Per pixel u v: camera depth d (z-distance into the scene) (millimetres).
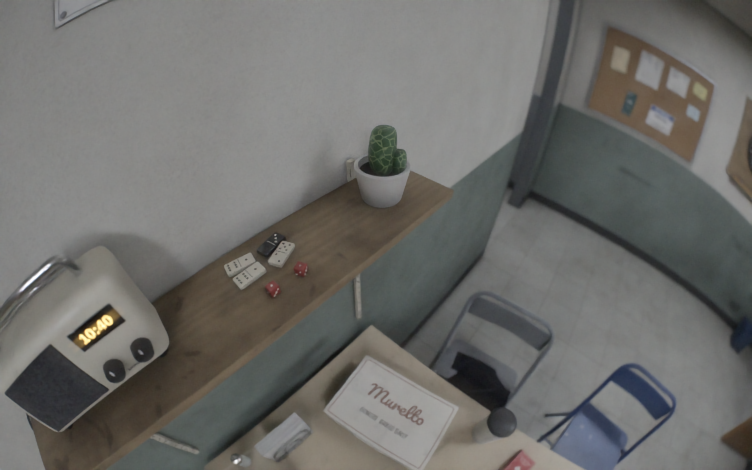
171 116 290
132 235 314
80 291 190
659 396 717
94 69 184
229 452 682
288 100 410
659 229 1996
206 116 326
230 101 341
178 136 310
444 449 719
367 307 1018
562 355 1640
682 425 1023
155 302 364
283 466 673
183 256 395
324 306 790
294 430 659
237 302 374
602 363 1557
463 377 1155
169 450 531
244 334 340
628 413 1255
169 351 311
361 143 587
